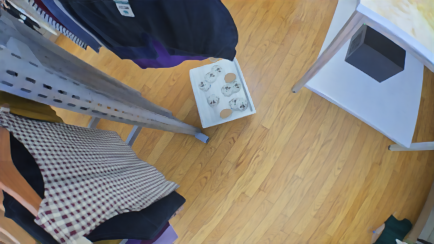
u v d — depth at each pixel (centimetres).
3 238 12.3
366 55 79.9
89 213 22.7
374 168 91.2
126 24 35.9
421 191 72.6
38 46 33.9
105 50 161.3
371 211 81.2
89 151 41.9
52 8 41.2
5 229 12.5
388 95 84.6
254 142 114.1
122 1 27.5
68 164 30.6
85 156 38.5
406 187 78.6
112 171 41.4
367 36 75.4
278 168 106.0
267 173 106.2
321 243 82.3
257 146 112.9
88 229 19.4
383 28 37.9
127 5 28.4
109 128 134.5
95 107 31.0
